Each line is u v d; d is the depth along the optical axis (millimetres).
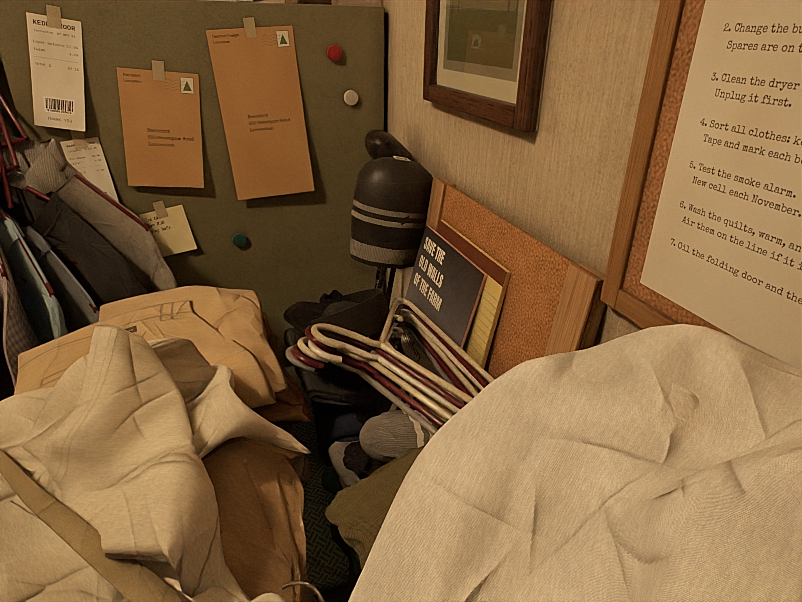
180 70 963
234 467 500
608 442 260
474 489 271
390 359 648
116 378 463
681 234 440
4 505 431
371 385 694
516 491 268
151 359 492
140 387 474
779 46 348
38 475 450
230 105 1010
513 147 687
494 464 273
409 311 923
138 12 908
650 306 482
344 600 594
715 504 185
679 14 413
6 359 789
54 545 419
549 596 245
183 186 1032
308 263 1199
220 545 431
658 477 244
